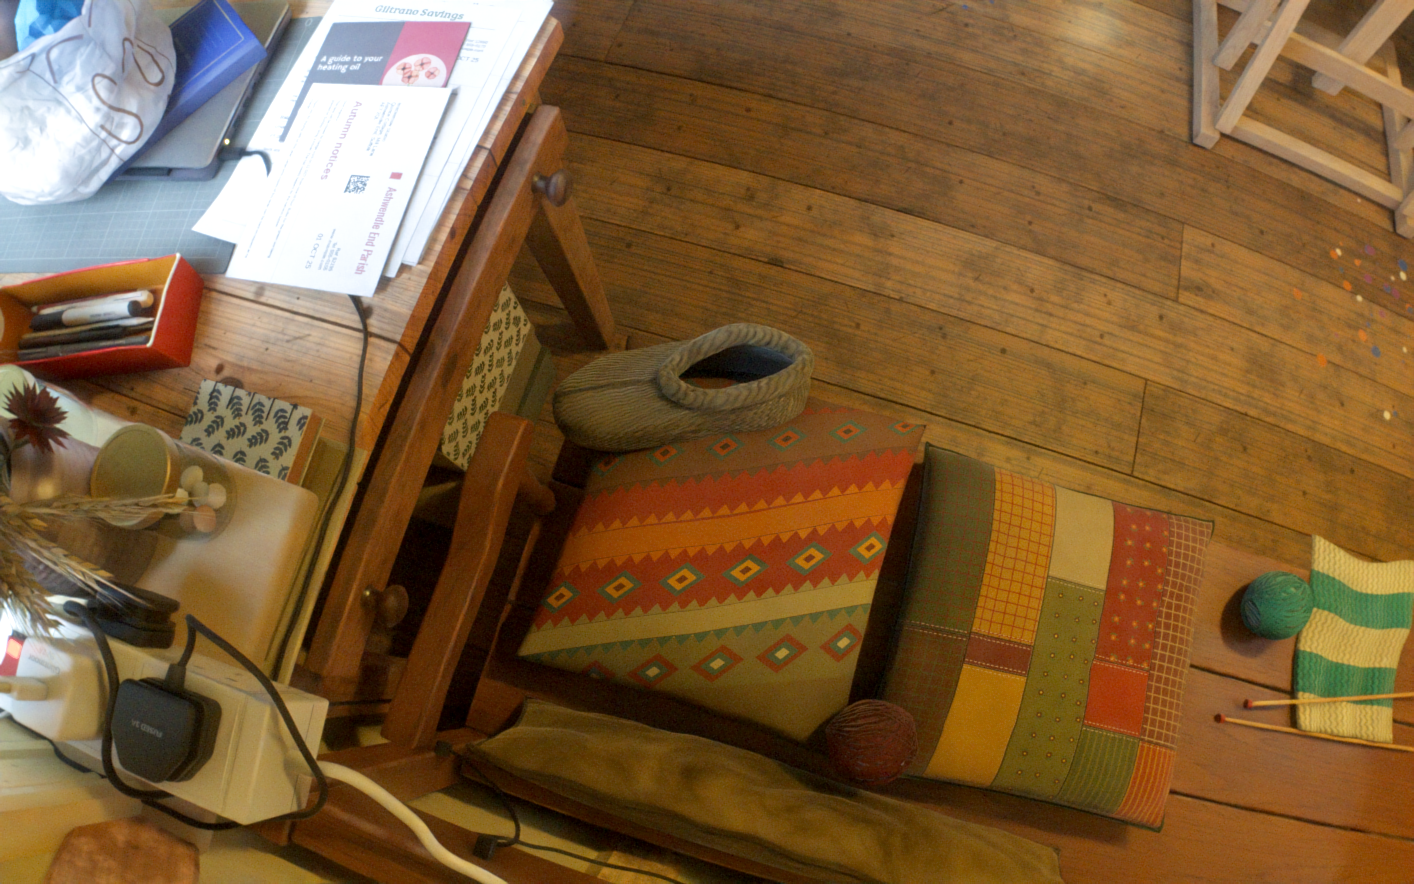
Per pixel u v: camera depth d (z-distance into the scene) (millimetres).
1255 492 1326
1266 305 1415
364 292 621
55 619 352
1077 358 1398
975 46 1578
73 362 578
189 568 442
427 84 675
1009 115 1531
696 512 811
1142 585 800
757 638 777
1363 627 838
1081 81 1552
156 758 326
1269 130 1459
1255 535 1307
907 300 1434
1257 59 1283
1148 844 812
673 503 815
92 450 406
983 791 838
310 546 576
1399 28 1613
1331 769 817
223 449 560
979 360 1403
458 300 669
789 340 799
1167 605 801
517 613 904
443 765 725
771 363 849
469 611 719
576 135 1544
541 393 1378
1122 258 1446
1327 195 1477
